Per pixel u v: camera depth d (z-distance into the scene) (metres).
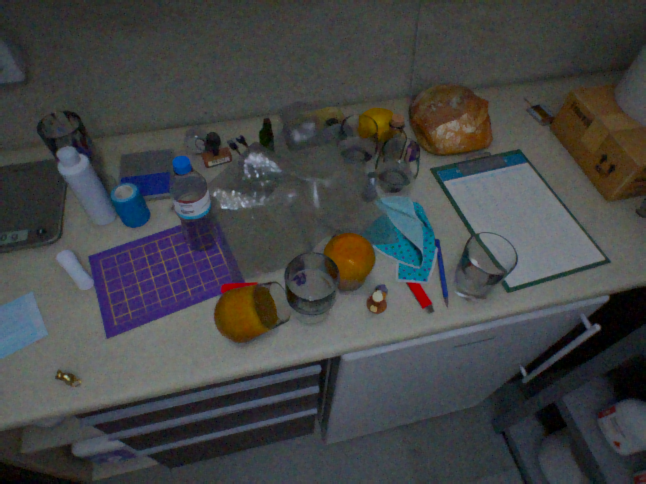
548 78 1.146
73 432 0.991
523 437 1.392
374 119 0.930
